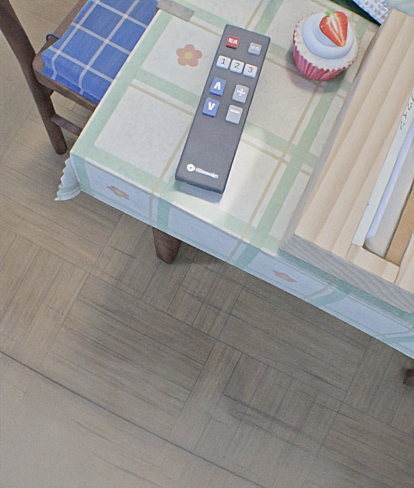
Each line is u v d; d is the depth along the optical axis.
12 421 1.182
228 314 1.264
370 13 0.584
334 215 0.480
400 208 0.517
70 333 1.228
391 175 0.495
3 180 1.279
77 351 1.222
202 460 1.200
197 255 1.283
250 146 0.556
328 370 1.258
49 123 1.111
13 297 1.232
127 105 0.554
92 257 1.263
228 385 1.235
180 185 0.543
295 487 1.204
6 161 1.288
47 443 1.180
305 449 1.221
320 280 0.537
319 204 0.481
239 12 0.584
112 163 0.542
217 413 1.222
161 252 1.178
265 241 0.540
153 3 0.847
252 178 0.550
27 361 1.209
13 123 1.306
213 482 1.193
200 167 0.523
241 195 0.546
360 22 0.595
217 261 1.284
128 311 1.247
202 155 0.526
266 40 0.554
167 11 0.576
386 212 0.511
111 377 1.218
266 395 1.237
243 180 0.549
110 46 0.828
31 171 1.288
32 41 1.350
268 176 0.552
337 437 1.232
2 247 1.250
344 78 0.579
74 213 1.278
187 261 1.279
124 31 0.834
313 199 0.481
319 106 0.571
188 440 1.206
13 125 1.305
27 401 1.193
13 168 1.286
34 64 0.858
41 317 1.229
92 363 1.220
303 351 1.262
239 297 1.273
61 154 1.299
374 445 1.234
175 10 0.577
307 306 1.282
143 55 0.566
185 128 0.554
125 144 0.546
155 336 1.242
